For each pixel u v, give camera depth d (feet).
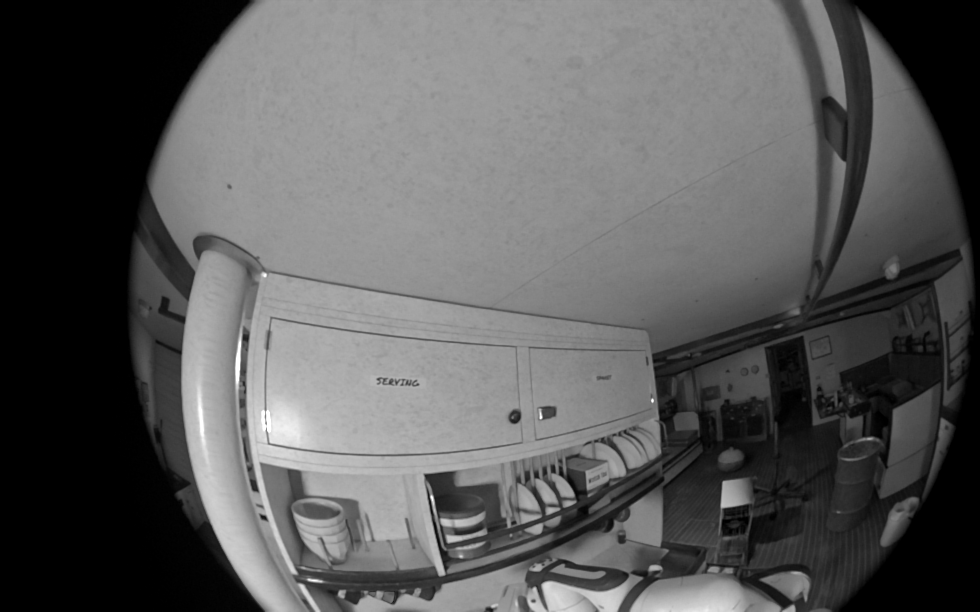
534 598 1.051
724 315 3.778
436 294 1.912
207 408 0.423
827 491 3.670
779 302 3.439
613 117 0.701
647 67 0.513
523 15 0.368
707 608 0.325
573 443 2.413
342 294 1.511
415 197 0.955
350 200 0.867
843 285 2.792
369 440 1.339
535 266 1.675
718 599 0.342
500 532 1.491
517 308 2.397
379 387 1.518
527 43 0.450
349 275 1.441
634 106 0.654
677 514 7.250
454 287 1.837
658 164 0.902
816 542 1.953
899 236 0.966
